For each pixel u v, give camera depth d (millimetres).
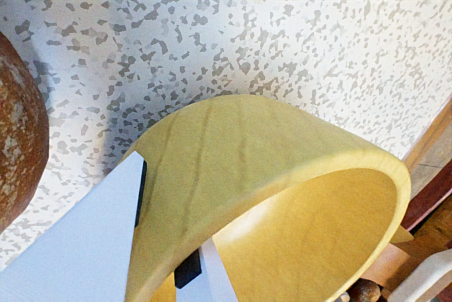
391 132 185
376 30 135
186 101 121
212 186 68
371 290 1012
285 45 122
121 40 99
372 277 137
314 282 142
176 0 98
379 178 103
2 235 125
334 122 160
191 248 65
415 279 124
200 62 113
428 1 136
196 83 118
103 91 106
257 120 85
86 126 111
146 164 86
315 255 146
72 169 119
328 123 91
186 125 91
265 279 150
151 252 66
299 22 118
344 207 134
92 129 113
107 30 95
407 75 160
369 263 130
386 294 2236
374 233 124
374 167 81
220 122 87
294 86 136
